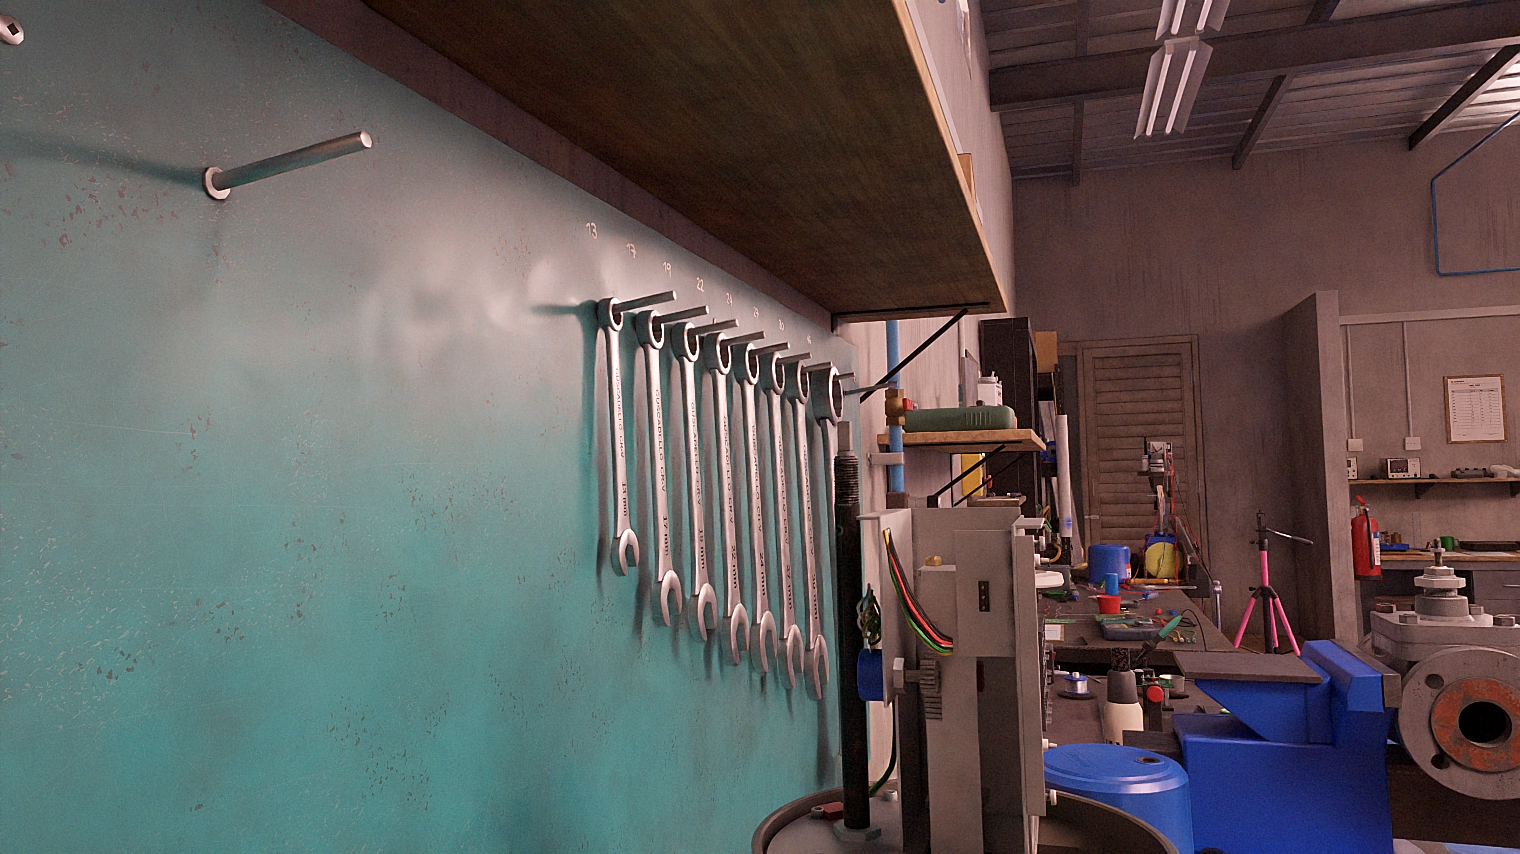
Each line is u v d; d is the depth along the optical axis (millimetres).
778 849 452
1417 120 6950
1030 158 7453
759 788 918
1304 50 5107
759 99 628
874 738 1665
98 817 301
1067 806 499
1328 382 6384
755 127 678
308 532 386
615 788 633
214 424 346
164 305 329
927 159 757
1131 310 7697
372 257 428
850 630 468
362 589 414
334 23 473
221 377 350
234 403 354
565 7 500
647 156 734
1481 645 1212
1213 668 1306
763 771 932
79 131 304
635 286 693
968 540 414
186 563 333
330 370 401
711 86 605
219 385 349
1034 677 401
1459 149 7133
